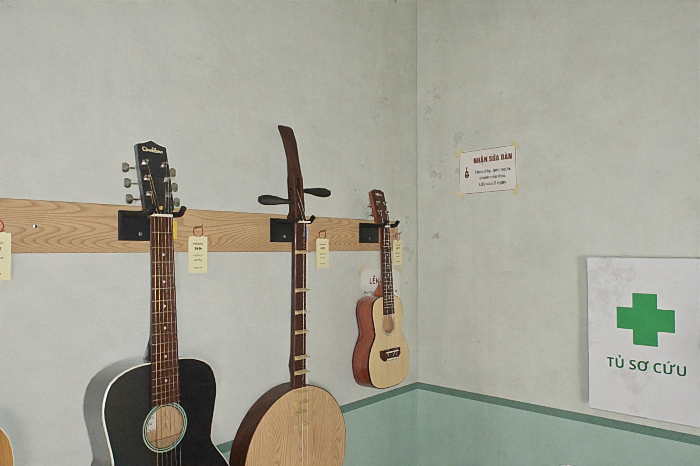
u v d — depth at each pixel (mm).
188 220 1283
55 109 1090
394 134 1921
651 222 1503
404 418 1930
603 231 1585
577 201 1635
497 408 1786
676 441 1452
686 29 1459
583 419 1609
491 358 1805
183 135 1302
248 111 1447
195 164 1324
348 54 1749
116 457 1028
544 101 1708
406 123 1976
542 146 1709
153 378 1088
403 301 1940
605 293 1451
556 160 1679
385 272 1704
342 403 1694
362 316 1679
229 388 1384
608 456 1561
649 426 1495
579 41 1642
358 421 1748
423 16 2013
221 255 1375
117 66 1186
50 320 1075
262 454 1346
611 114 1578
